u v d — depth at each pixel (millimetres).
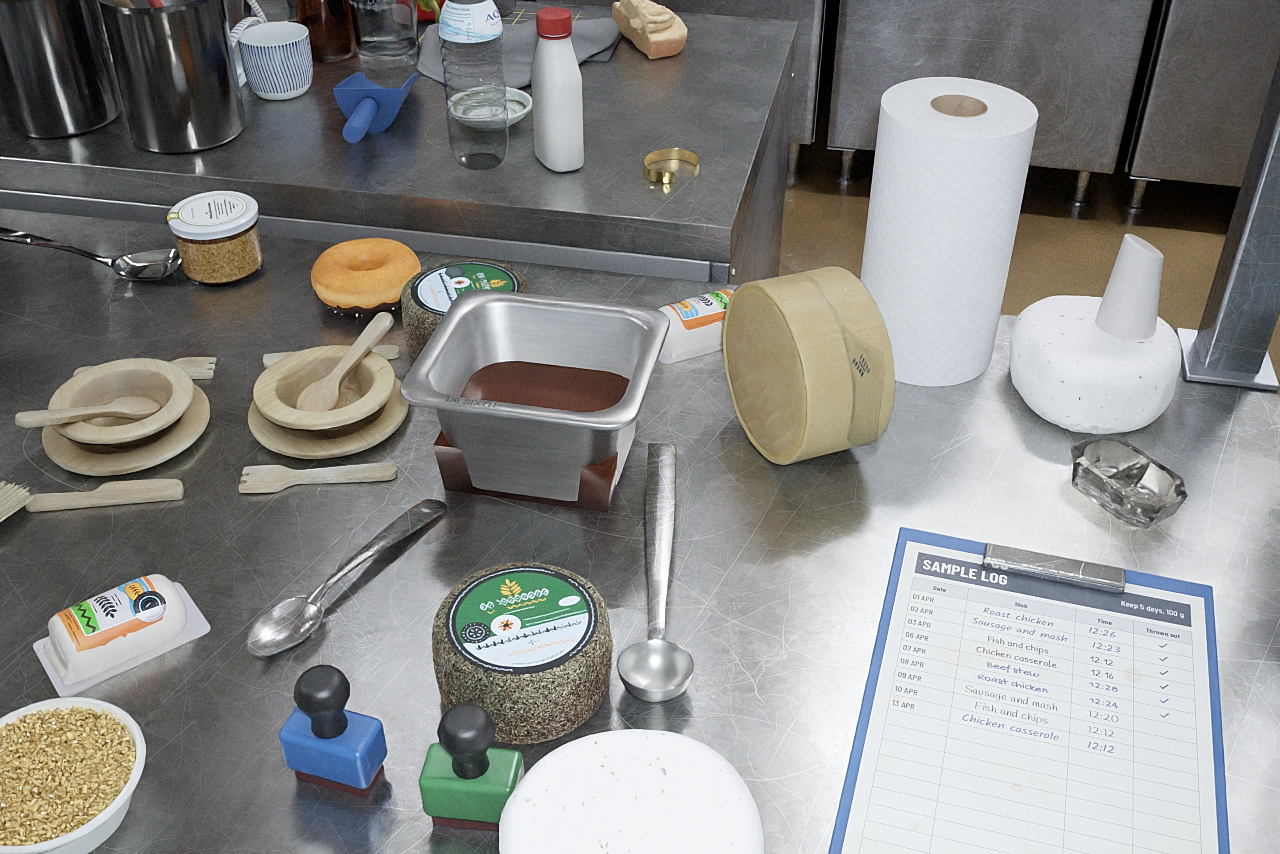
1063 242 3096
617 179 1321
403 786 775
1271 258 1057
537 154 1350
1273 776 782
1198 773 778
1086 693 830
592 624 803
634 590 912
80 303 1219
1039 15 2893
